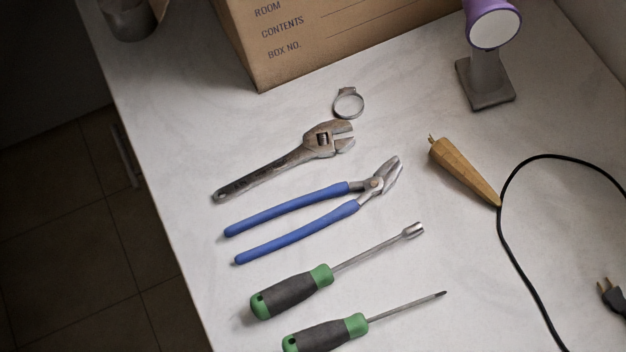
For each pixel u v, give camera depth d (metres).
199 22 1.343
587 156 1.173
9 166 2.363
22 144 2.398
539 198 1.145
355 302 1.085
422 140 1.203
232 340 1.070
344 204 1.140
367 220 1.144
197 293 1.105
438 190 1.161
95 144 2.381
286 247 1.131
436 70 1.265
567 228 1.119
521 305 1.069
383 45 1.295
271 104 1.252
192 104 1.261
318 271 1.083
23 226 2.261
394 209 1.150
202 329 2.080
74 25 2.198
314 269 1.087
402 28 1.292
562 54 1.265
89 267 2.186
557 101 1.223
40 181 2.330
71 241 2.228
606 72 1.244
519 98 1.229
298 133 1.223
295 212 1.157
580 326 1.050
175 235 1.151
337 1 1.192
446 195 1.156
